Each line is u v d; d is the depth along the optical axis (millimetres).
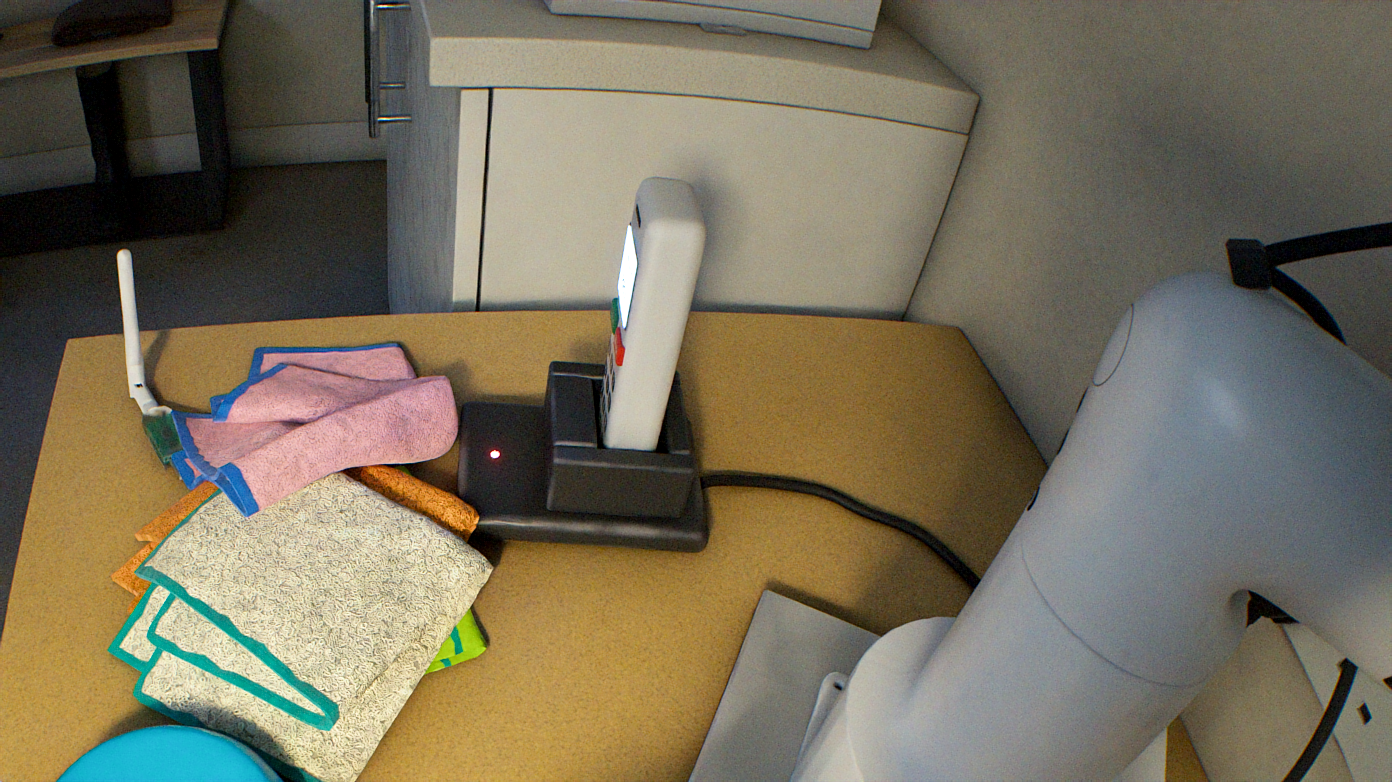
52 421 568
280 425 519
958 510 551
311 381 564
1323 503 181
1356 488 174
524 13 563
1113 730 274
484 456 528
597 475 484
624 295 436
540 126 588
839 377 611
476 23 548
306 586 455
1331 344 177
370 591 457
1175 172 397
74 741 453
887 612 507
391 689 455
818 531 536
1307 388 176
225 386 585
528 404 554
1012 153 547
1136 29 380
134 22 1605
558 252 672
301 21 1840
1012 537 288
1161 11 356
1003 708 298
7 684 469
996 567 296
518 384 592
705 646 491
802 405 593
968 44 553
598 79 560
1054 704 280
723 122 588
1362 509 175
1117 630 247
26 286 1870
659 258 396
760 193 636
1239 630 244
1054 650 270
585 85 564
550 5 560
